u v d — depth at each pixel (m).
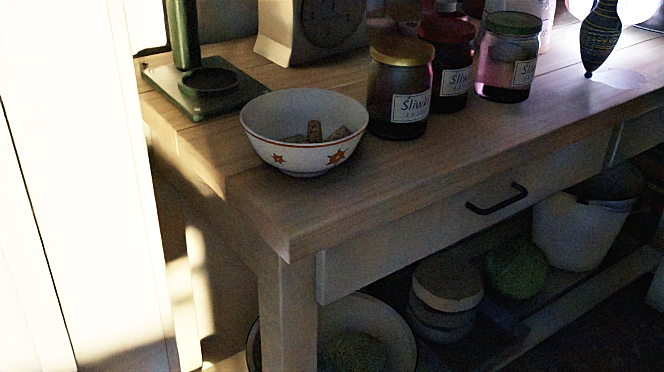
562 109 0.940
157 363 0.669
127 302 0.607
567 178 1.055
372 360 1.345
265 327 0.854
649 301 1.856
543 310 1.606
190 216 1.330
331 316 1.487
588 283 1.699
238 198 0.739
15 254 0.502
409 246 0.868
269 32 1.078
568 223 1.639
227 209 0.886
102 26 0.472
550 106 0.948
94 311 0.588
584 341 1.736
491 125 0.889
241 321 1.578
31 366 0.575
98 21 0.469
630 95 0.990
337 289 0.815
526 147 0.858
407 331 1.374
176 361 0.686
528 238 1.864
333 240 0.704
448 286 1.442
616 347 1.720
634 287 1.932
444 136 0.857
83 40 0.469
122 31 0.484
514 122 0.899
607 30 0.969
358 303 1.469
